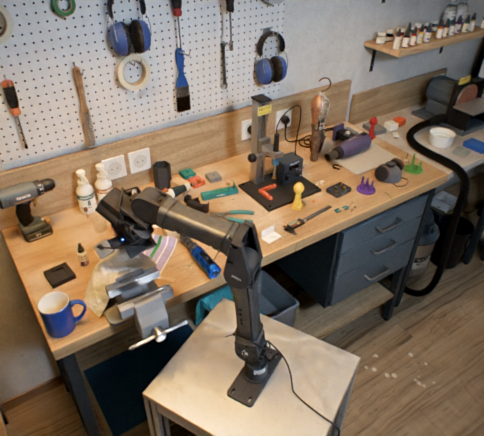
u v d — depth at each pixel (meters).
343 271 1.867
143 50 1.460
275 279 2.402
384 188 1.797
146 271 1.236
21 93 1.392
